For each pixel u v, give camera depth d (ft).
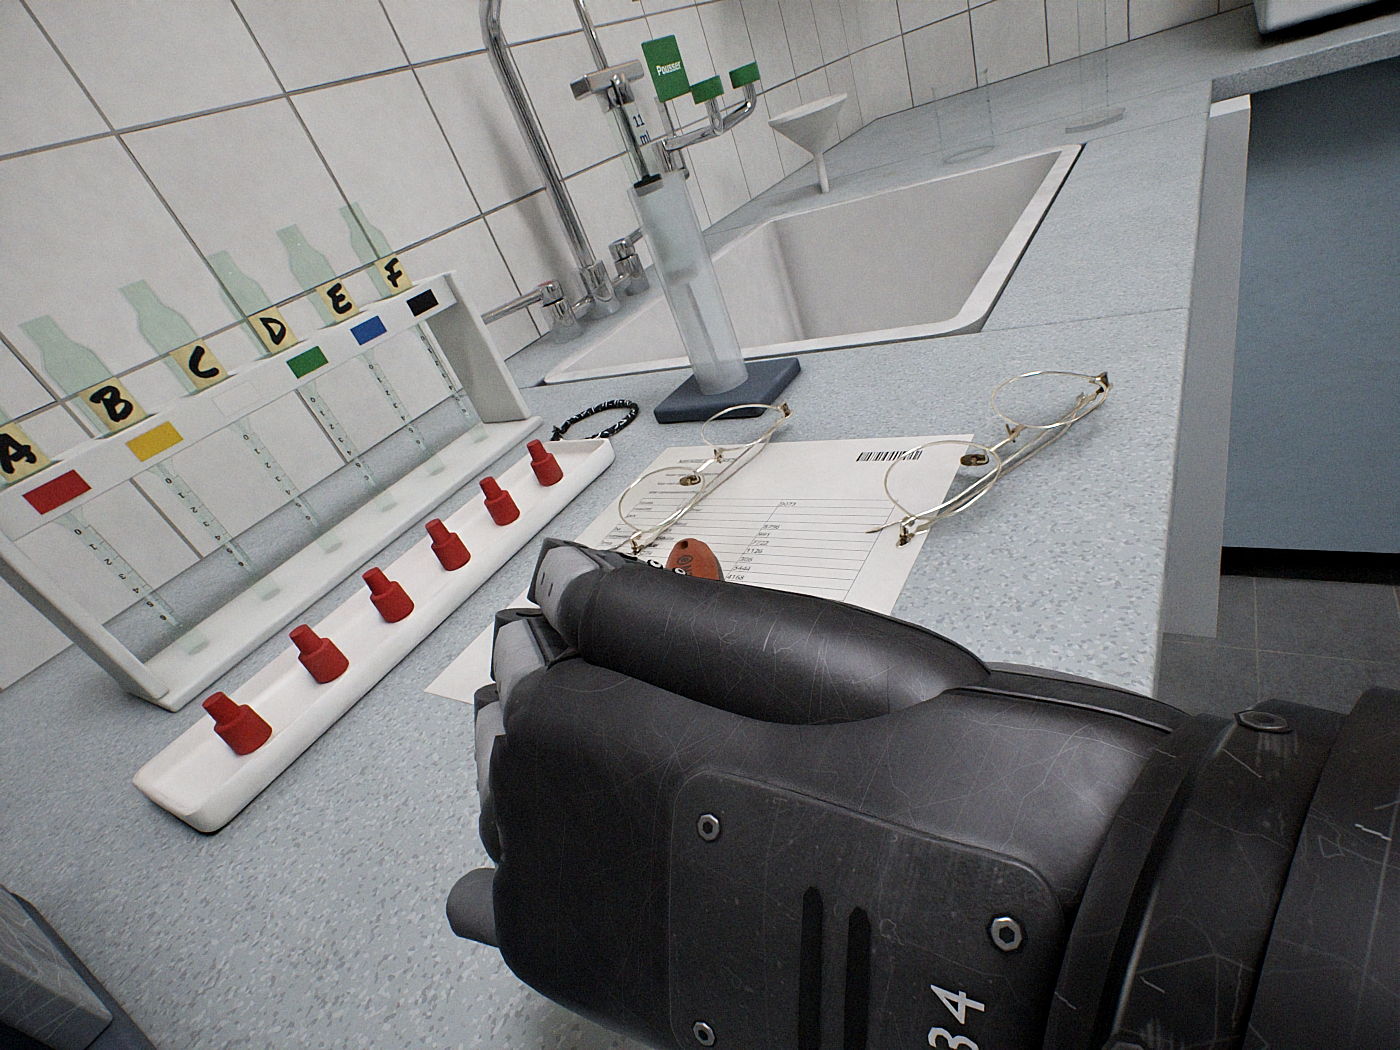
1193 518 3.837
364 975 0.710
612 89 1.317
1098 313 1.417
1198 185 1.865
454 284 1.756
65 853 1.043
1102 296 1.478
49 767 1.271
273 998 0.723
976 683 0.253
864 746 0.245
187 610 1.681
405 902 0.768
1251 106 3.058
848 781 0.240
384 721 1.054
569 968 0.299
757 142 4.214
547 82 2.880
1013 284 1.697
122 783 1.148
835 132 5.066
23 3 1.612
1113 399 1.138
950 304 3.241
